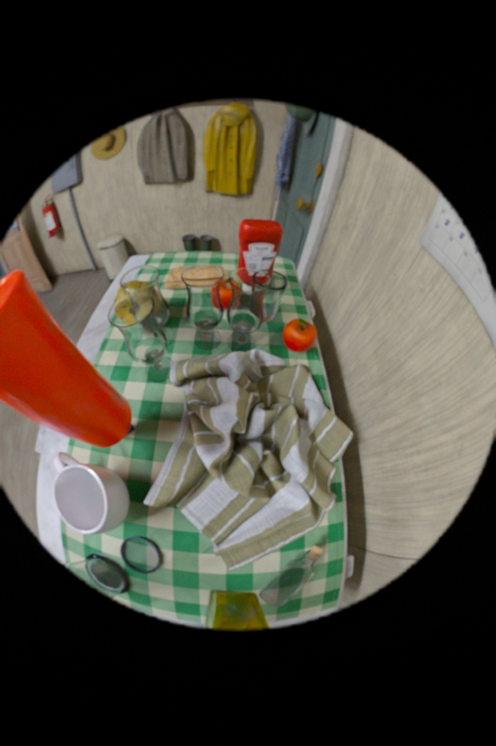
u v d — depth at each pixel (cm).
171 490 20.7
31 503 66.3
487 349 12.3
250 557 19.3
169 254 53.7
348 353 49.1
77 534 17.3
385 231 30.9
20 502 61.9
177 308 41.3
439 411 21.0
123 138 74.0
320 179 51.6
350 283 47.4
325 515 22.6
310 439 27.7
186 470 23.2
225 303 38.4
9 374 6.6
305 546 20.2
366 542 28.6
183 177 115.1
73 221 134.3
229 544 18.8
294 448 22.6
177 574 17.1
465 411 15.9
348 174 37.7
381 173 25.1
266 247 34.5
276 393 31.2
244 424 23.5
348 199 41.7
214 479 24.2
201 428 26.6
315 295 70.6
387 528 24.7
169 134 79.8
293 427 23.5
